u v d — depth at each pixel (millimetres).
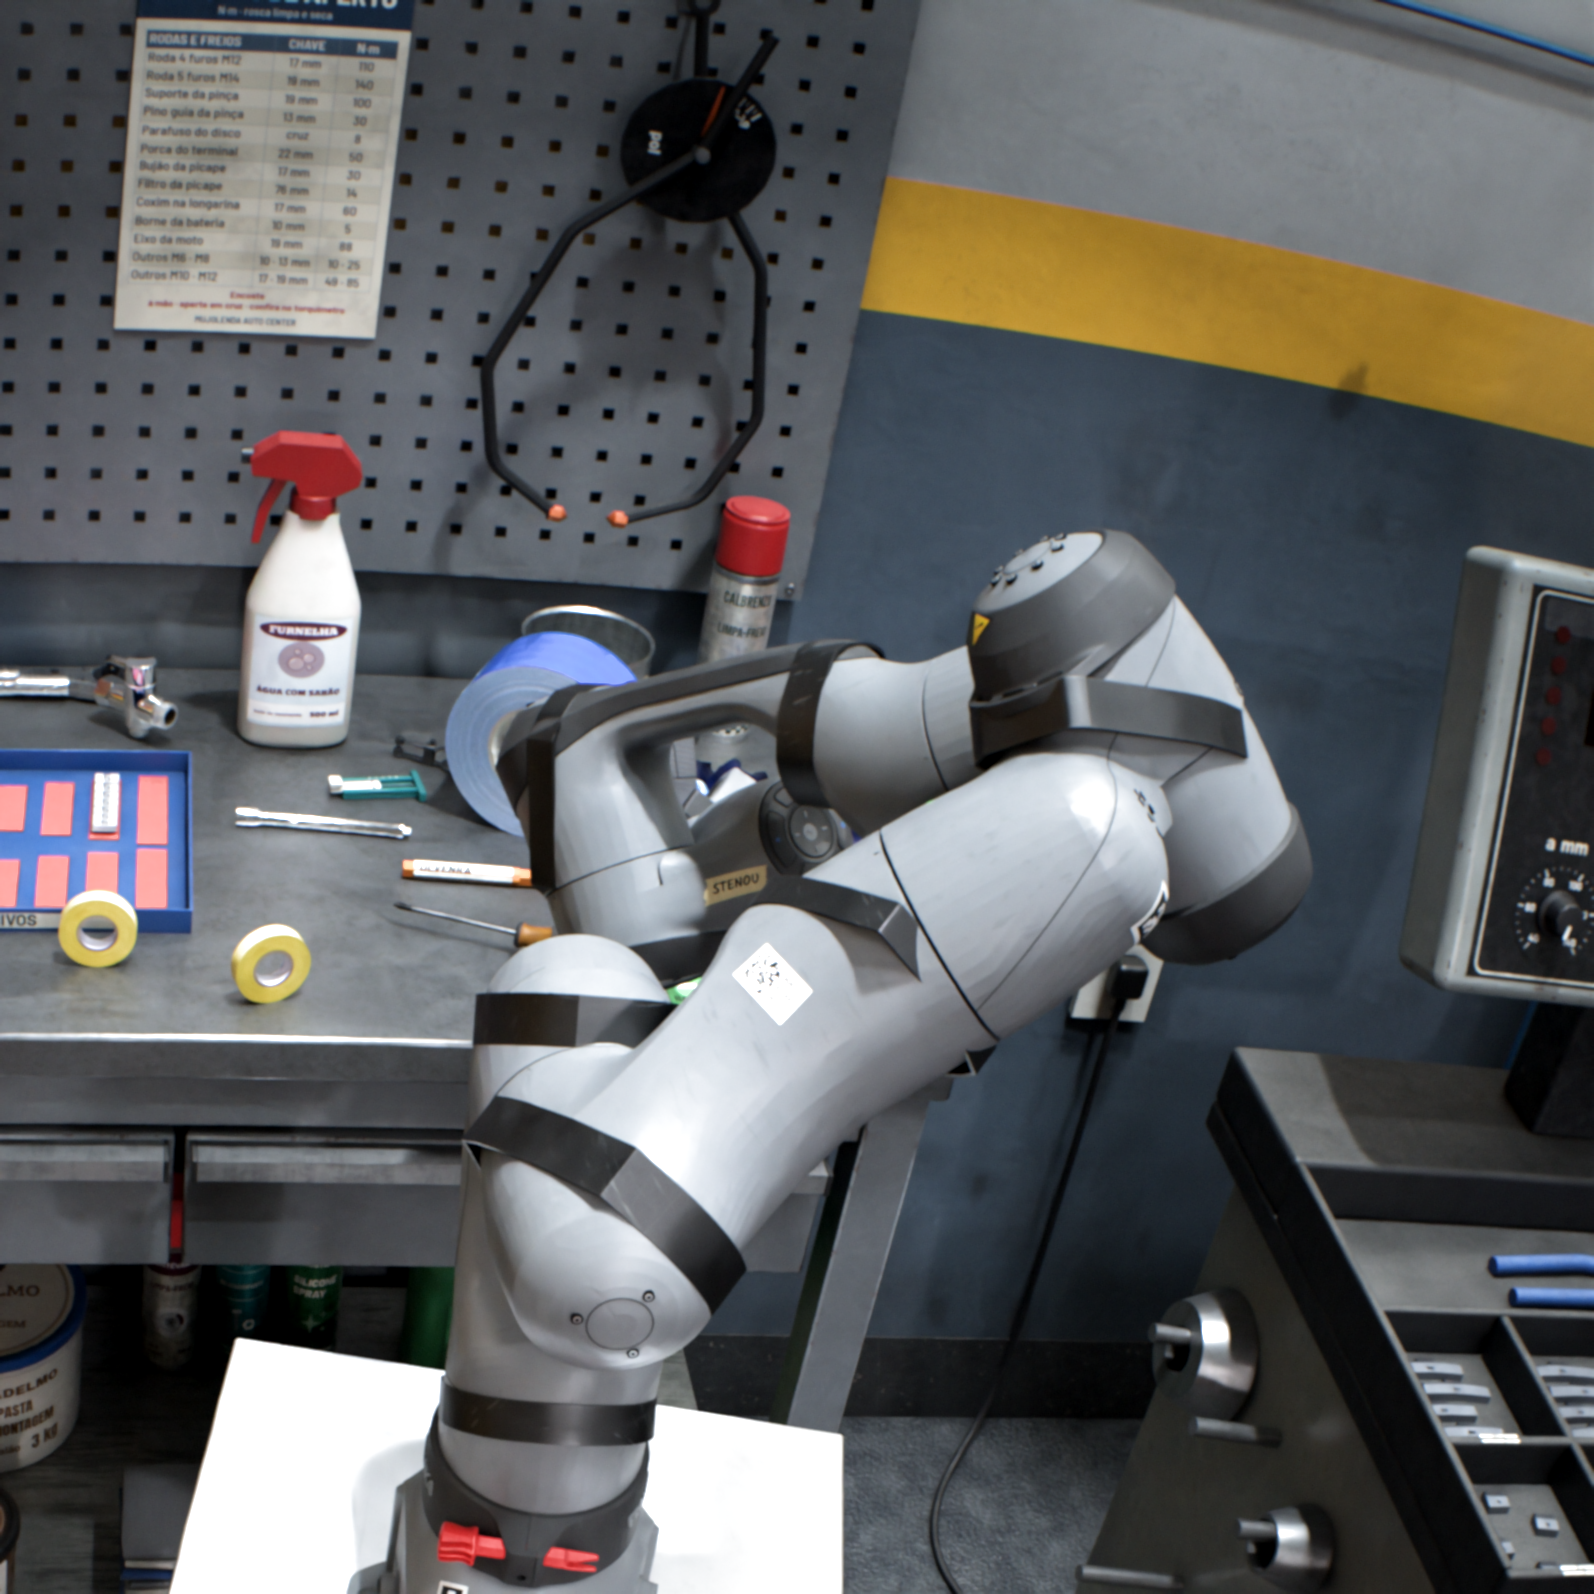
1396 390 1916
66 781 1805
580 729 1349
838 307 1805
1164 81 1694
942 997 1033
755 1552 1436
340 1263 1765
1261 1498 1764
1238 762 1061
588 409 1846
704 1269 1051
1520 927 1518
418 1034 1626
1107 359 1876
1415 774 2216
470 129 1659
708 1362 2650
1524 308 1862
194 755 1861
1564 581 1411
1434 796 1520
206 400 1792
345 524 1890
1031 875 1007
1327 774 2206
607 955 1164
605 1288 1038
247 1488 1413
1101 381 1891
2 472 1822
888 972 1030
